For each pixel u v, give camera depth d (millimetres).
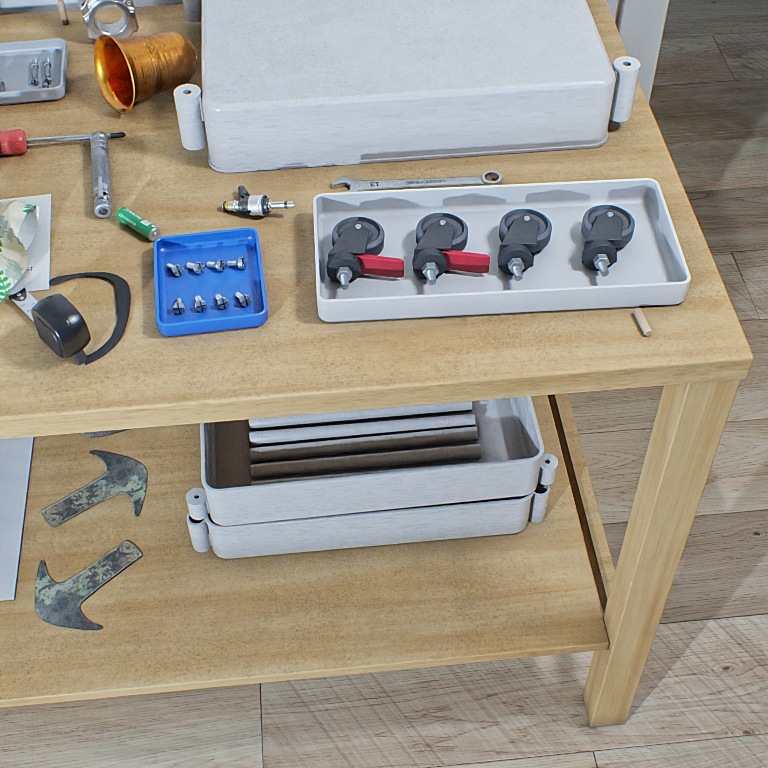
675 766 1588
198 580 1529
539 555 1551
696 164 2427
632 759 1594
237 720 1634
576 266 1121
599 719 1607
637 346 1058
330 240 1147
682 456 1167
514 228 1112
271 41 1238
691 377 1060
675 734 1617
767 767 1586
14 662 1454
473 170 1222
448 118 1200
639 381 1057
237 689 1665
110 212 1171
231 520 1476
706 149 2459
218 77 1196
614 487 1891
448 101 1184
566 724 1628
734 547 1815
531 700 1651
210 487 1429
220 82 1190
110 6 1450
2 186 1209
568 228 1156
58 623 1488
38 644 1470
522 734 1619
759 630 1721
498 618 1490
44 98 1298
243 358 1051
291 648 1464
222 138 1191
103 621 1490
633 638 1442
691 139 2482
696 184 2385
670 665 1685
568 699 1652
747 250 2257
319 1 1288
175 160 1236
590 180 1211
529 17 1265
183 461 1657
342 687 1666
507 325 1076
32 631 1482
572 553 1553
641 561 1308
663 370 1049
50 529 1583
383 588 1520
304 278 1118
